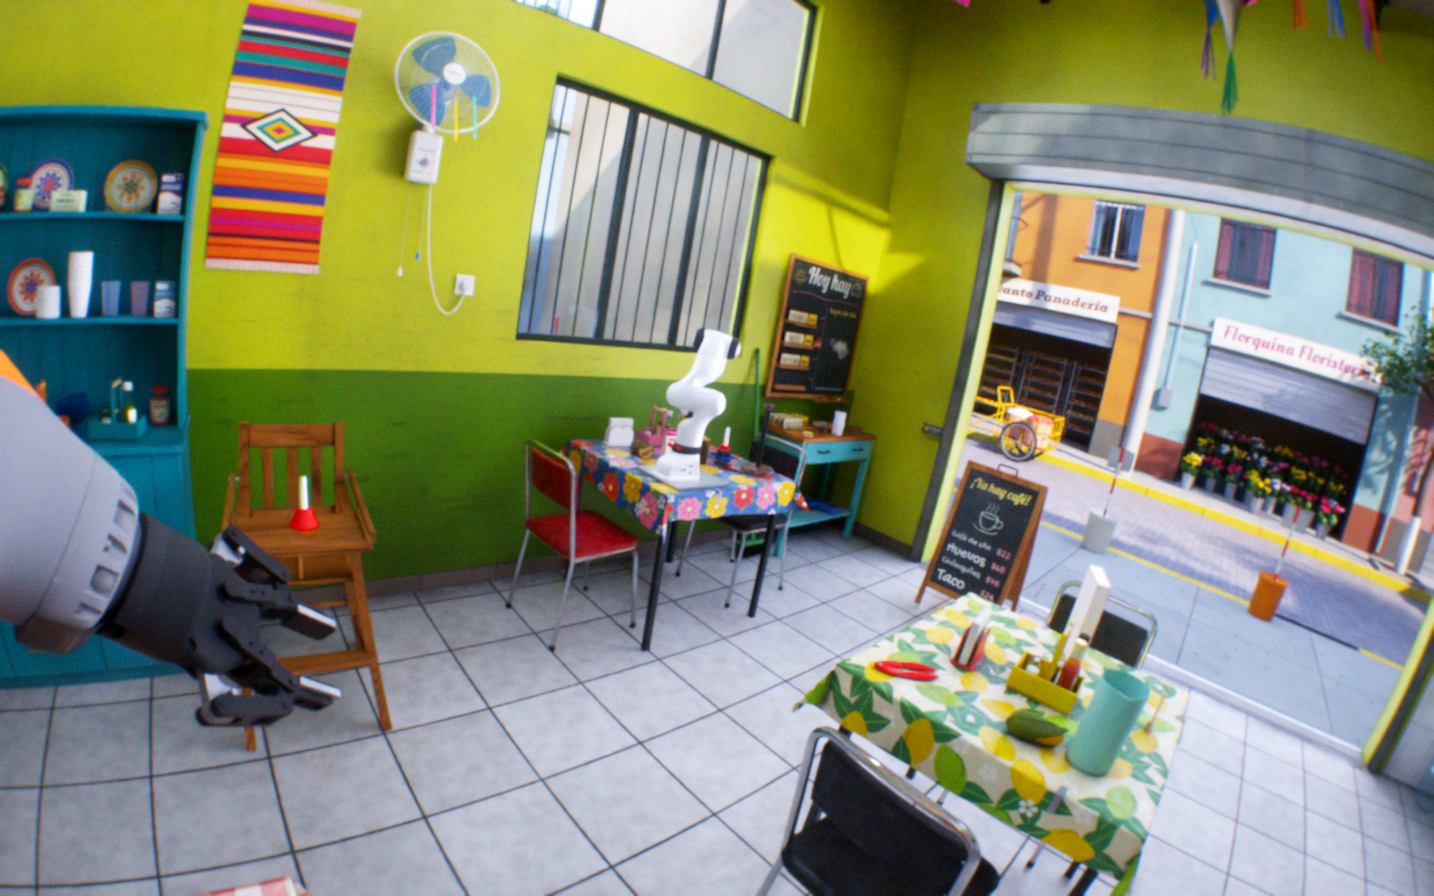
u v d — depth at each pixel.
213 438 1.976
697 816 1.752
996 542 3.284
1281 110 2.203
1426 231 1.466
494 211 2.491
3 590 0.166
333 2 1.764
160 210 1.525
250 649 0.306
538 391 2.901
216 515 2.046
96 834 0.997
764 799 1.865
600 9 2.522
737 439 3.918
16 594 0.173
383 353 2.359
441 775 1.702
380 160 2.109
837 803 1.040
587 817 1.673
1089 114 2.804
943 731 1.193
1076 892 0.963
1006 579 3.200
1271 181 2.108
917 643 1.551
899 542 4.370
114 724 1.384
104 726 1.354
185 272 1.616
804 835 1.207
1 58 0.969
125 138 1.438
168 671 1.698
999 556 3.256
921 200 4.101
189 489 1.876
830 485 4.784
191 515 1.889
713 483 2.646
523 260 2.652
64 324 1.470
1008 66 3.474
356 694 1.954
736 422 3.867
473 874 1.378
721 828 1.715
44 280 1.366
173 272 1.708
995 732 1.185
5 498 0.163
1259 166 2.143
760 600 3.320
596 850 1.554
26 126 1.148
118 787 1.179
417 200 2.260
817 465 4.586
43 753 1.119
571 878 1.440
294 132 1.855
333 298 2.158
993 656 1.522
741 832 1.708
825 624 3.154
